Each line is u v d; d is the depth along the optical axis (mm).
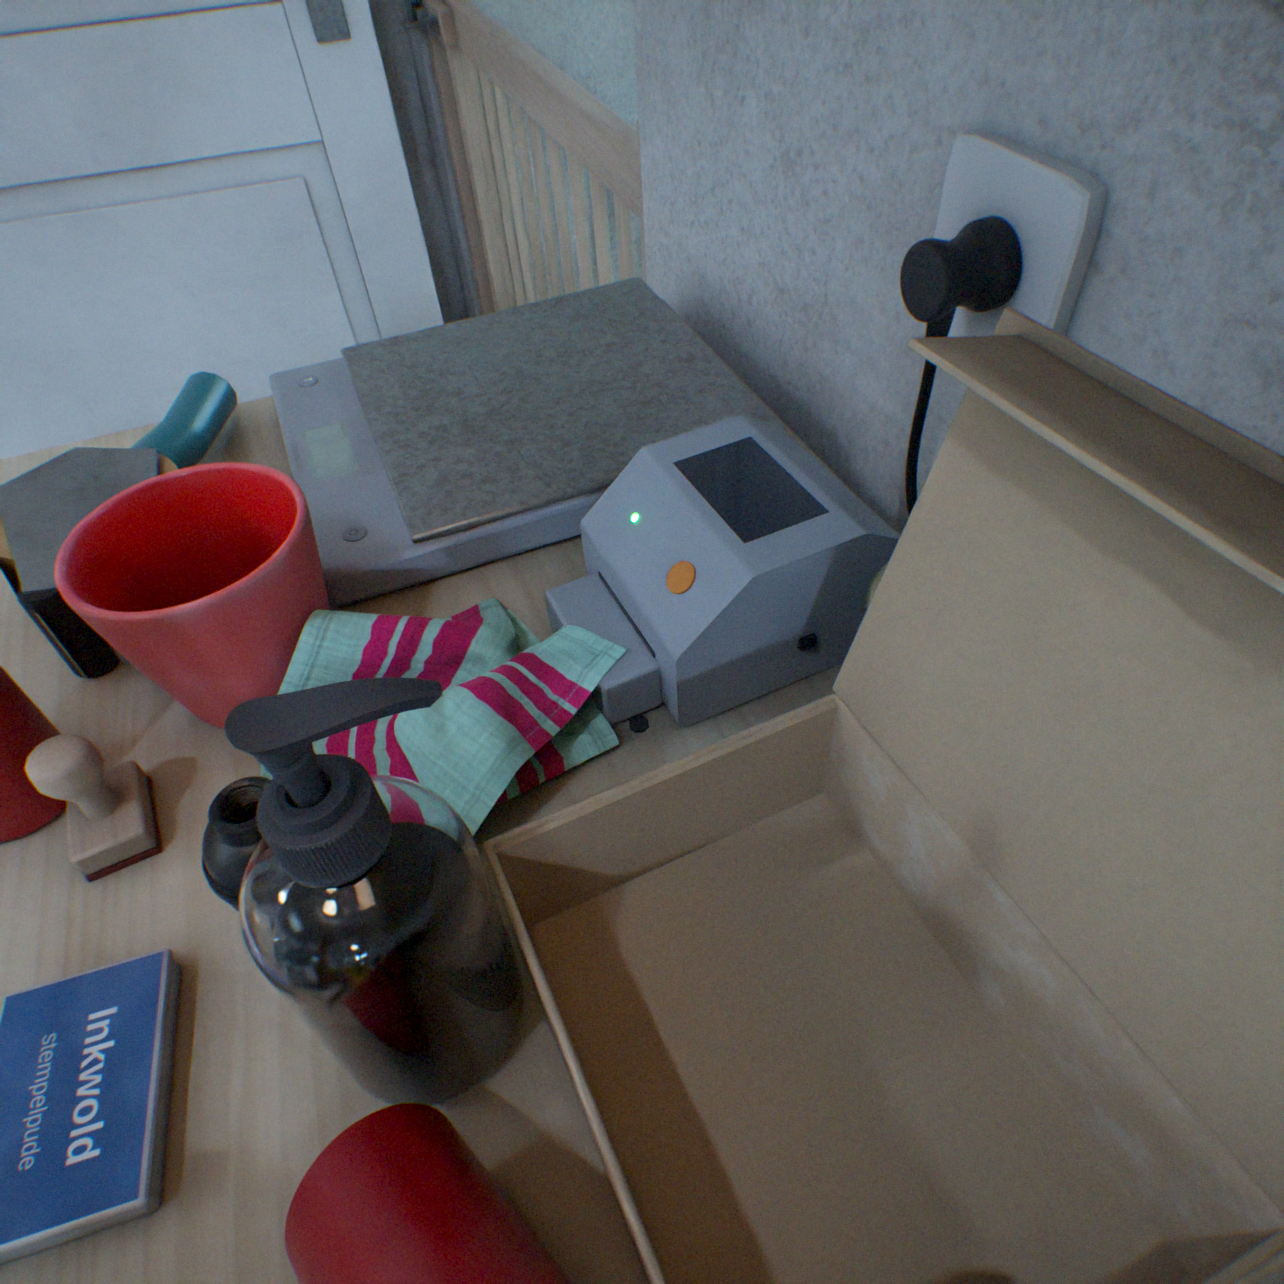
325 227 1465
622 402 565
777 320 596
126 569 429
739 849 375
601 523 445
